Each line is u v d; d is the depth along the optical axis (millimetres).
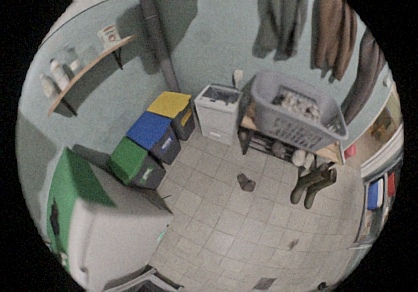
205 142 1246
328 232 523
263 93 759
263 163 1060
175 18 557
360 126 419
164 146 935
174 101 995
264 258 592
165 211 822
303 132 497
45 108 173
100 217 230
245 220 816
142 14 477
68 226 117
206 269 596
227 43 637
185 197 971
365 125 366
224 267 597
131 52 633
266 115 550
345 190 687
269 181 963
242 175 1019
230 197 937
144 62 792
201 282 510
